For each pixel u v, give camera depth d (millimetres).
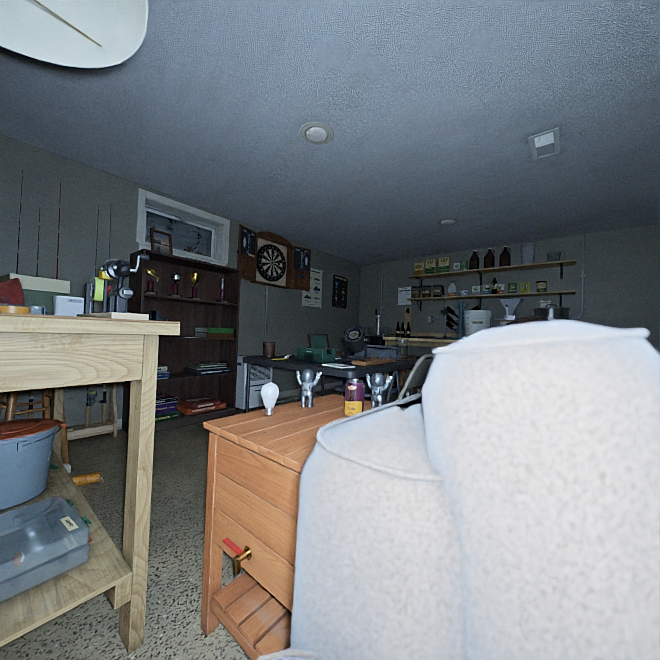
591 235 3357
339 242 4067
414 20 1177
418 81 1456
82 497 1139
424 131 1807
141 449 814
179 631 867
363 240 3941
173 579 1043
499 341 242
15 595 724
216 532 850
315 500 299
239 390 3161
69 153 2188
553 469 197
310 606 297
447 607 234
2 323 586
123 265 863
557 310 3037
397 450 290
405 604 238
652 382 188
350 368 1477
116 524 1320
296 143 1967
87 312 1026
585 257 3383
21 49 463
